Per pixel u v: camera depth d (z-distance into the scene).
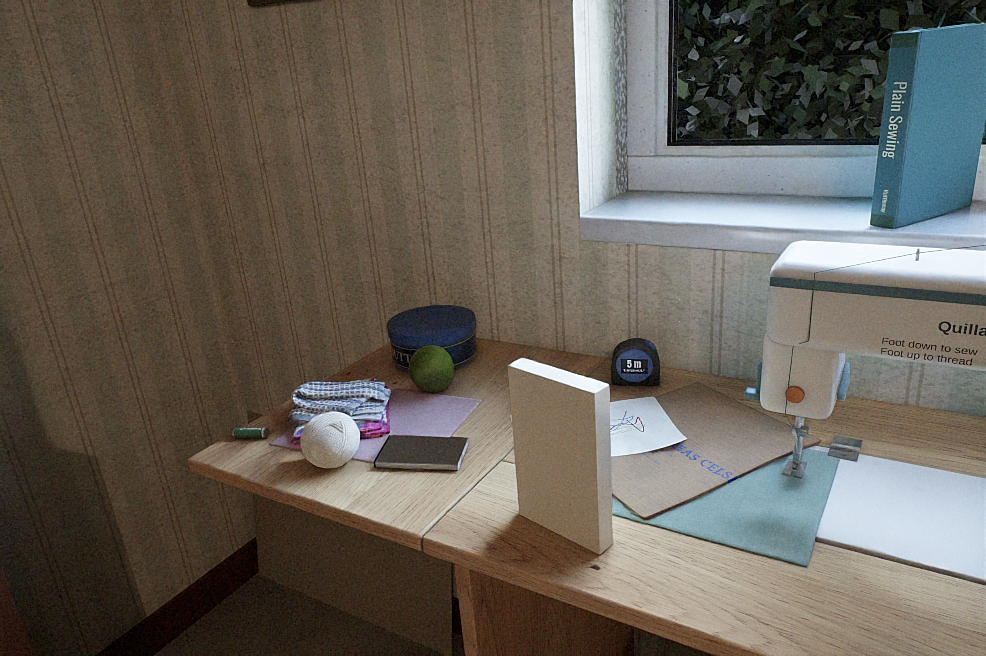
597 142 1.185
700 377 1.114
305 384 1.091
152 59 1.527
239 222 1.598
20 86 1.324
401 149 1.301
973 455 0.869
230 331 1.755
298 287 1.573
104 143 1.464
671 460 0.898
